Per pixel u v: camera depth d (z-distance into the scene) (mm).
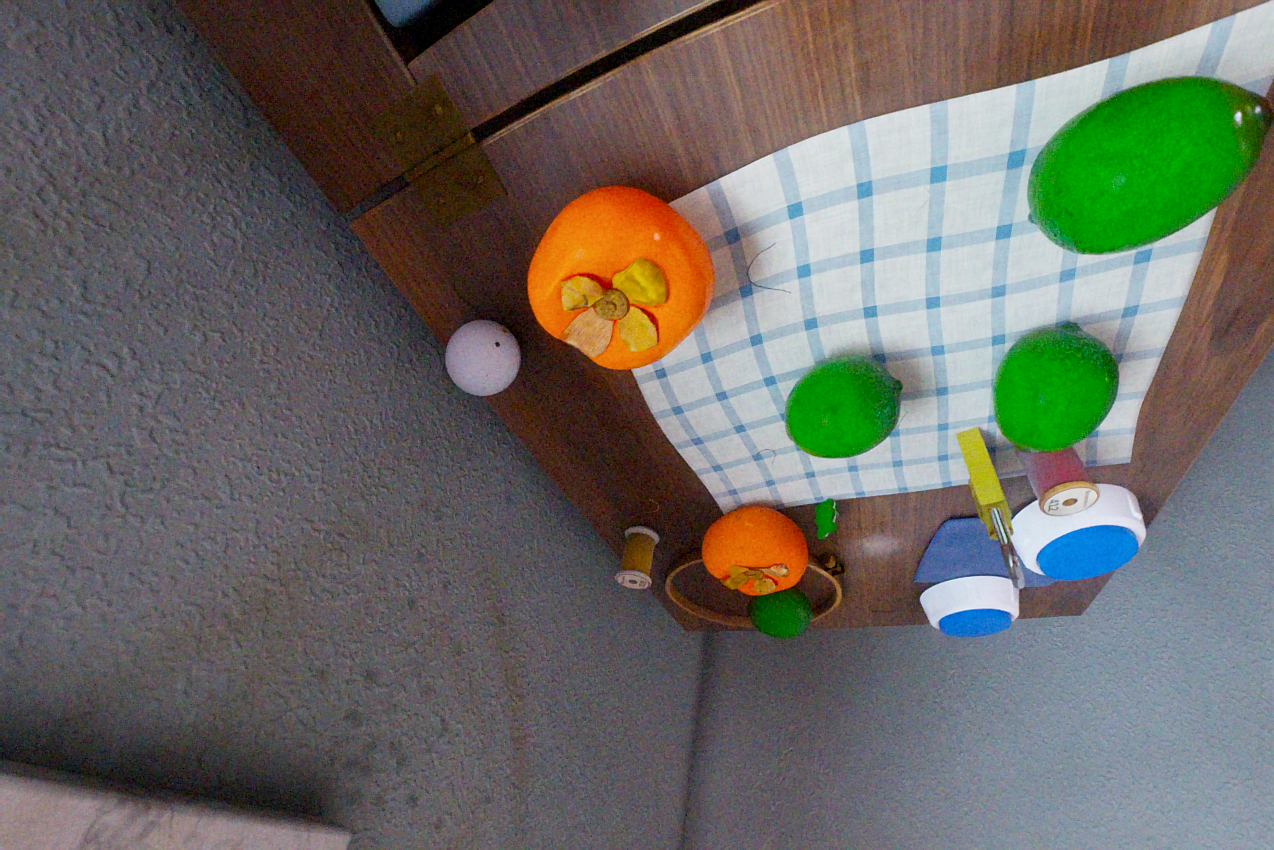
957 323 209
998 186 162
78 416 155
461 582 340
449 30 295
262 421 224
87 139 163
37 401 145
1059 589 373
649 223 164
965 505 309
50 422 147
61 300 153
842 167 170
